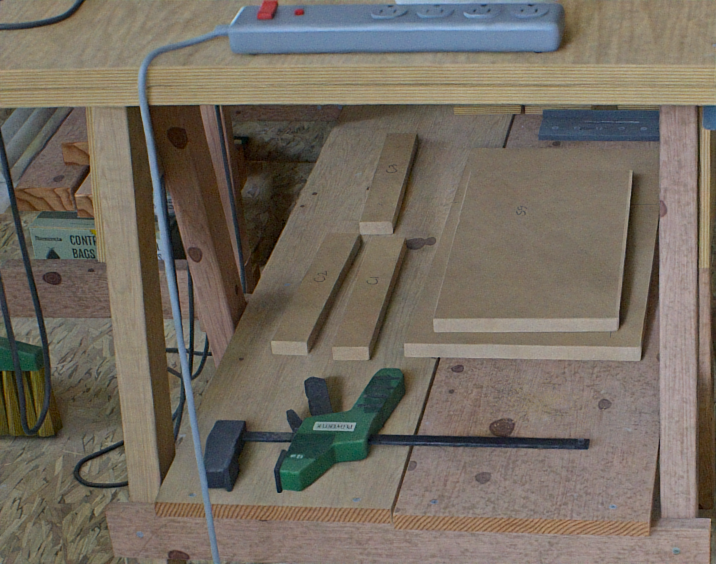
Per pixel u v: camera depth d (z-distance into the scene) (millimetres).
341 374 2327
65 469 2748
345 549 2141
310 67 1729
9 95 1769
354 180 2758
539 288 2405
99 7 1877
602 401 2260
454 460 2169
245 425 2200
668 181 1990
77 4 1871
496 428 2220
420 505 2101
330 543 2138
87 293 3075
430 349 2346
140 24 1833
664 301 2036
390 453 2185
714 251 3218
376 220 2612
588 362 2331
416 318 2392
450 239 2560
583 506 2090
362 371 2331
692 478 2105
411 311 2445
